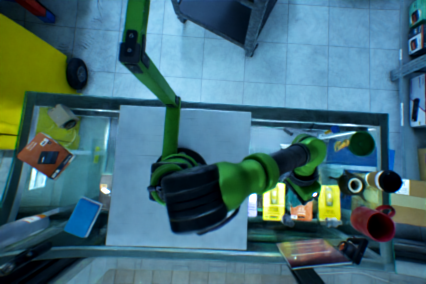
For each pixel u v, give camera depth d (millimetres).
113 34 1901
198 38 1923
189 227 307
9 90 1265
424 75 1697
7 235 722
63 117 829
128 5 428
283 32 1955
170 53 1900
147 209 832
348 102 1906
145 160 851
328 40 1960
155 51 1897
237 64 1910
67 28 1892
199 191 312
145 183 842
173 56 1898
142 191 839
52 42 1875
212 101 1868
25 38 1344
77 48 1877
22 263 731
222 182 336
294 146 513
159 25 1923
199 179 314
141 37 425
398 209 1199
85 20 1905
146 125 866
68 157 844
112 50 1886
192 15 1738
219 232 832
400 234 1803
